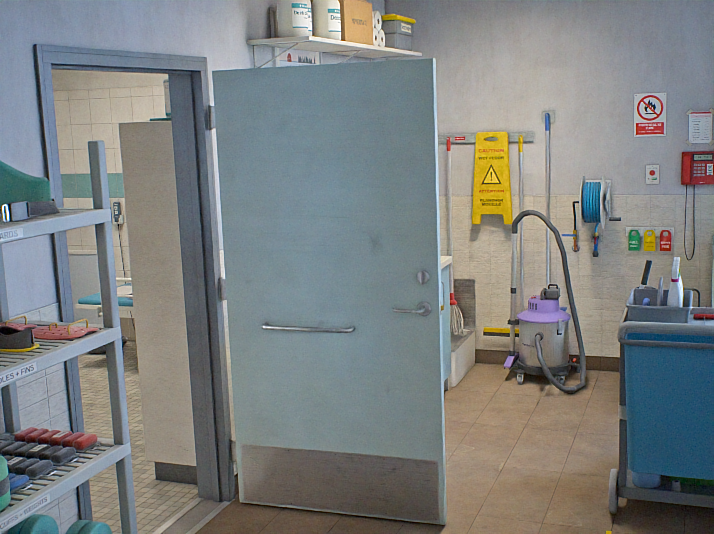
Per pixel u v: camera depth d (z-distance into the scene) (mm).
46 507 3191
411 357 3979
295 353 4156
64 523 3283
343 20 4874
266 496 4332
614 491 4046
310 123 3945
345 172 3932
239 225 4137
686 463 3755
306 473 4242
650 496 4003
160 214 4448
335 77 3874
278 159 4022
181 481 4673
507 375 6303
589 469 4642
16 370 2348
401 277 3931
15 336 2495
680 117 5876
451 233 6444
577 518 4103
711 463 3720
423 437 4024
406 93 3788
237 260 4171
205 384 4337
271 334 4179
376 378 4049
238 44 4436
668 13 5797
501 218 6397
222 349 4320
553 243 6297
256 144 4043
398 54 5883
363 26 5134
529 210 6030
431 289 3897
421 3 6344
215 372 4324
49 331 2675
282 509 4318
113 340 2736
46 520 2845
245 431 4310
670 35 5815
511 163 6310
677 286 3889
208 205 4185
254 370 4239
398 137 3830
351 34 4967
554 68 6102
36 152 3109
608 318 6251
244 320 4212
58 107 7552
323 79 3893
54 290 3211
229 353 4410
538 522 4080
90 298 6766
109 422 5654
